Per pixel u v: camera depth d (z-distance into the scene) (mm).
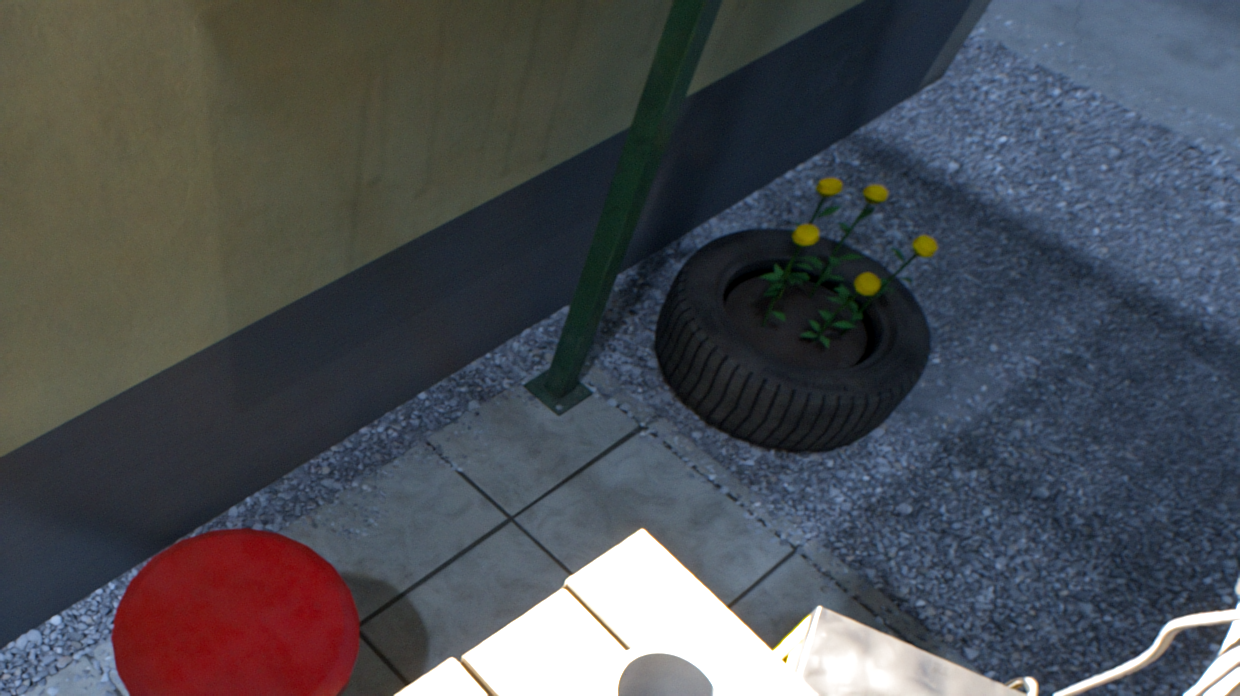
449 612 1565
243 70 991
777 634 1574
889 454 1783
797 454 1774
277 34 986
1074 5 2634
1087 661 1578
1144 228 2159
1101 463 1797
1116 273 2084
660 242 2021
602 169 1633
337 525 1643
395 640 1534
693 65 1232
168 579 1028
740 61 1676
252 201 1140
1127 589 1659
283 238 1225
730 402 1709
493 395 1818
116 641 999
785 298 1789
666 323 1797
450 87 1222
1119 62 2499
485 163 1395
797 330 1748
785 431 1706
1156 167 2280
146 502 1465
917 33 2117
